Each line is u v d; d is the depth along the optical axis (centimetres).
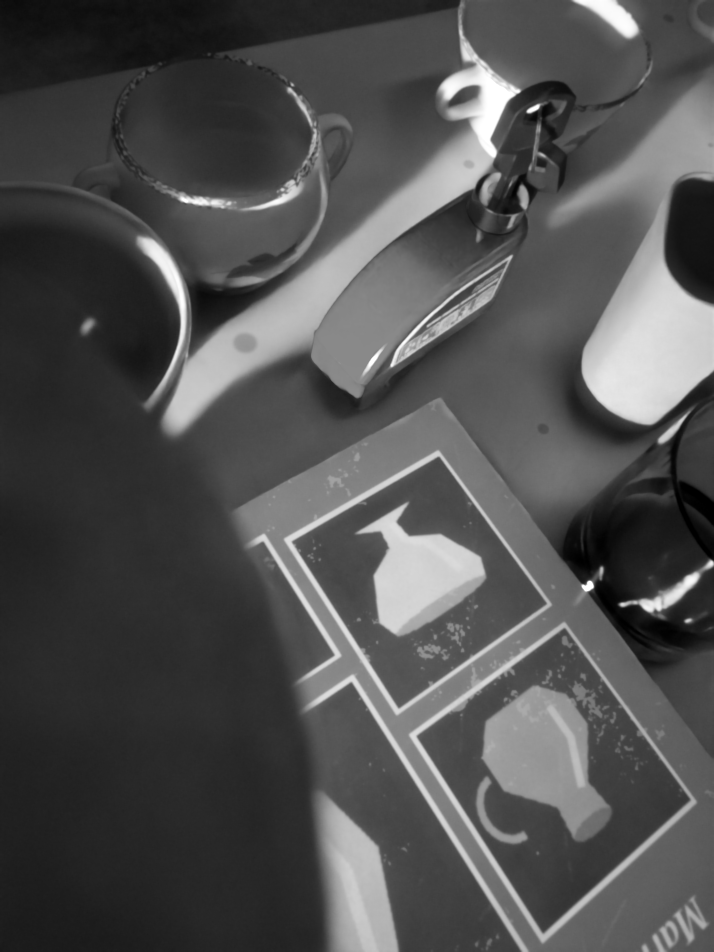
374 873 22.8
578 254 37.8
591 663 26.5
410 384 33.2
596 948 22.8
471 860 23.3
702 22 40.3
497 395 33.7
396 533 27.4
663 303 25.6
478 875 23.2
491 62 39.5
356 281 28.6
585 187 39.8
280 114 32.1
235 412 31.4
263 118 32.8
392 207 37.3
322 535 26.9
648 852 24.2
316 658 25.1
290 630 25.4
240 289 32.6
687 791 25.2
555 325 35.8
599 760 25.1
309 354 33.1
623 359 29.2
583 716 25.7
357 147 38.6
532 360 34.7
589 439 33.4
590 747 25.3
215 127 33.4
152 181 26.8
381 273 28.3
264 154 34.0
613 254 38.2
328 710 24.5
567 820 24.2
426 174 38.5
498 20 38.0
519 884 23.3
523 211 28.1
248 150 34.1
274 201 27.6
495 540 27.8
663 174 41.1
